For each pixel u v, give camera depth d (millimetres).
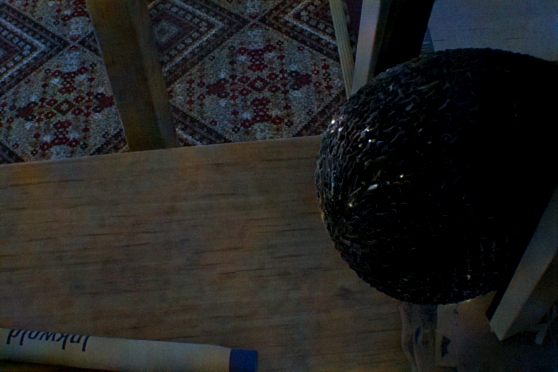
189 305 254
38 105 1393
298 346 242
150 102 627
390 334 242
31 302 258
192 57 1436
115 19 564
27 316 255
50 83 1426
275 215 273
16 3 1585
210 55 1435
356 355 239
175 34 1478
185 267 263
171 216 276
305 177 282
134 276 262
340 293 253
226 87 1382
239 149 292
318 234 267
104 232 274
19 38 1513
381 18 133
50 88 1417
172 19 1506
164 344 236
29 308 257
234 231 270
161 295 257
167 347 235
